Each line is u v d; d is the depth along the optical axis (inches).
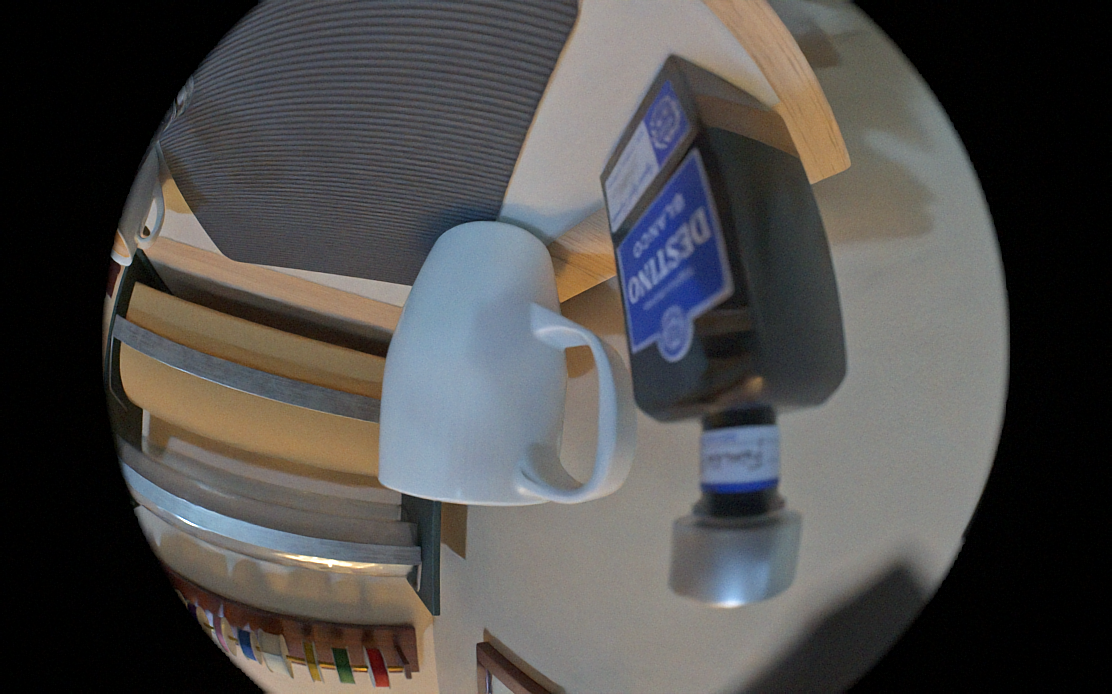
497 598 12.82
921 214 3.75
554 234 8.59
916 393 3.76
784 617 4.42
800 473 5.56
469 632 14.02
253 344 11.05
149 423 8.85
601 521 9.65
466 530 16.59
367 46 3.20
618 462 5.32
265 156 4.81
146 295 6.67
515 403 6.01
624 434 5.48
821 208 6.14
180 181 4.12
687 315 3.45
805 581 4.48
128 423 5.84
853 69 4.56
